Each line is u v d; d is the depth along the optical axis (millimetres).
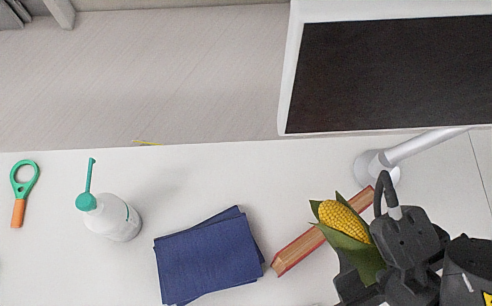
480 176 828
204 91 2122
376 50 335
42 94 2124
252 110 2074
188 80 2149
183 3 2310
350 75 371
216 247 743
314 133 498
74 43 2252
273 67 2176
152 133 2028
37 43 2255
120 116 2068
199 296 720
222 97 2106
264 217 797
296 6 296
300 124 469
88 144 2007
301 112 439
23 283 752
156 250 753
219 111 2074
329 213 474
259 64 2185
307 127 478
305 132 492
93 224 657
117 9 2330
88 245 779
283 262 567
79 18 2322
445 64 361
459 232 781
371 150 838
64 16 2180
